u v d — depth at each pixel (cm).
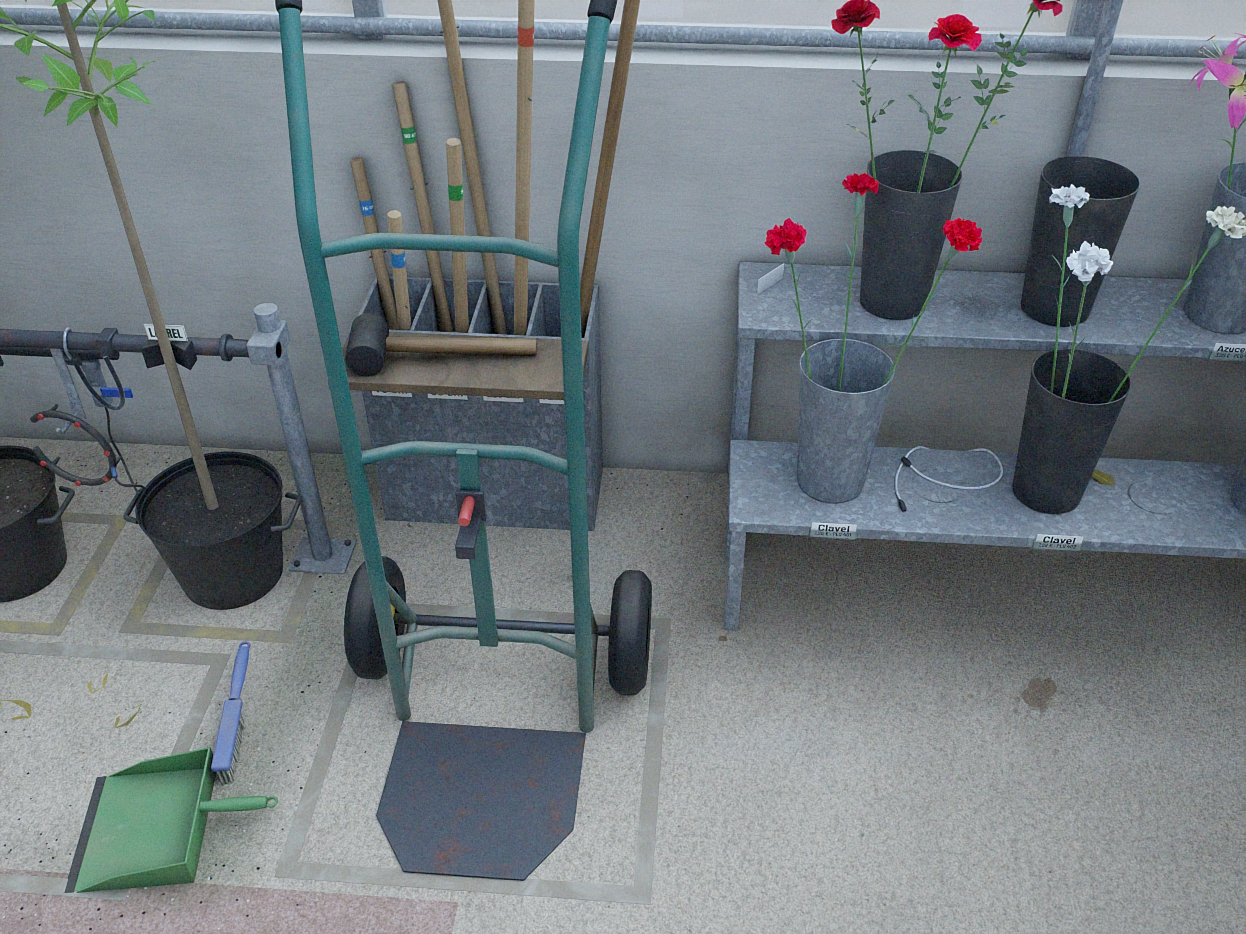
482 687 226.2
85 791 208.8
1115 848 199.8
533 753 214.0
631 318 248.4
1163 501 221.2
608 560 252.1
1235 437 255.6
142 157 233.3
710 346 251.3
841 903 192.3
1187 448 258.5
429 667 230.0
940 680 227.3
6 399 276.5
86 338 214.5
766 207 229.5
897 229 207.5
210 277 250.2
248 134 228.3
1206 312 216.2
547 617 239.7
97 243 247.0
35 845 200.7
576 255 154.2
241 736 217.0
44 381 272.1
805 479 220.7
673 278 241.4
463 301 223.5
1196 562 251.3
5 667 230.2
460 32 218.3
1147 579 247.5
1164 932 188.4
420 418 242.3
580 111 150.4
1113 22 199.3
